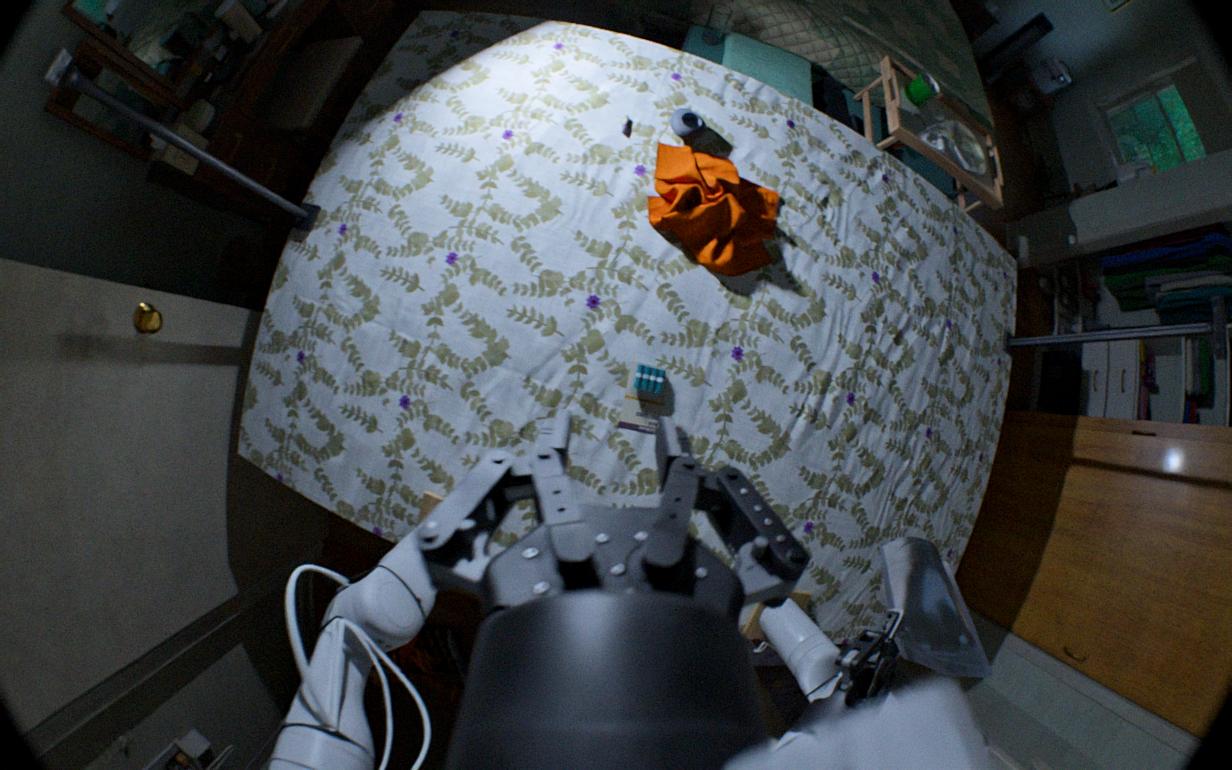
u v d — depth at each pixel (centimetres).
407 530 64.5
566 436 17.7
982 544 139.3
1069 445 99.6
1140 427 58.6
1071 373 122.4
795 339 69.1
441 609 133.4
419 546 10.6
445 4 132.0
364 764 17.4
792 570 11.0
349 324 63.8
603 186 66.8
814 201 69.5
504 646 6.8
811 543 69.5
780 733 81.2
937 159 75.0
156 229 67.2
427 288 64.8
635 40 67.2
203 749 34.6
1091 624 53.2
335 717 18.9
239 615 79.7
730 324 68.2
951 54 86.8
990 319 73.4
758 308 68.6
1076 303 131.0
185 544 52.9
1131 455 60.5
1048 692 56.0
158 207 64.7
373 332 64.1
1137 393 70.9
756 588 11.0
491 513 14.9
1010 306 74.2
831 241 69.7
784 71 89.5
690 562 11.3
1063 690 48.8
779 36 90.4
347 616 31.4
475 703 5.8
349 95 122.1
